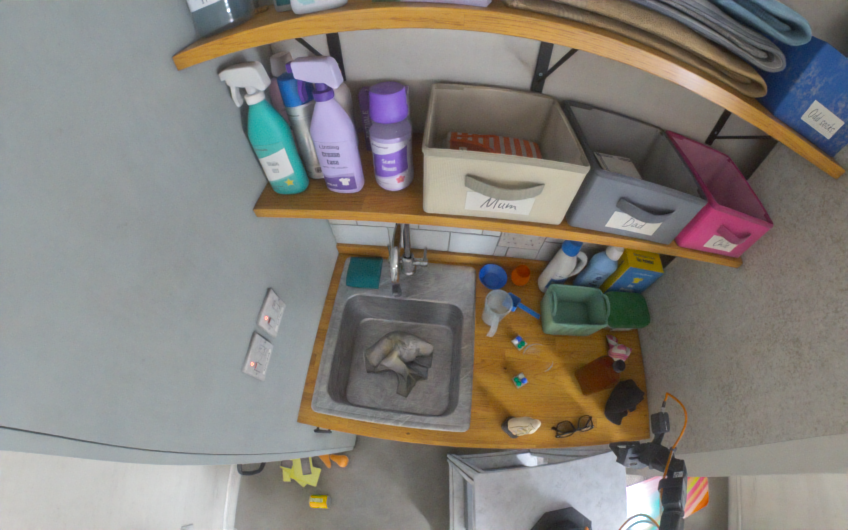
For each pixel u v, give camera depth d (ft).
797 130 0.601
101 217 0.674
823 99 0.423
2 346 0.305
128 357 0.825
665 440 2.018
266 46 1.420
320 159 1.507
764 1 0.336
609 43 0.674
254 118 1.259
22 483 0.791
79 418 0.541
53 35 0.287
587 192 1.338
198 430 1.222
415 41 1.451
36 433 0.365
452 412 2.570
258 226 1.793
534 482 2.137
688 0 0.497
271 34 0.780
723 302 1.636
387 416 2.553
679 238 1.468
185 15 0.749
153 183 0.906
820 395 0.629
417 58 1.550
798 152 0.617
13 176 0.312
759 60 0.533
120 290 0.795
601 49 0.703
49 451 0.392
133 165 0.780
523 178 1.319
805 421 0.681
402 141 1.413
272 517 4.098
